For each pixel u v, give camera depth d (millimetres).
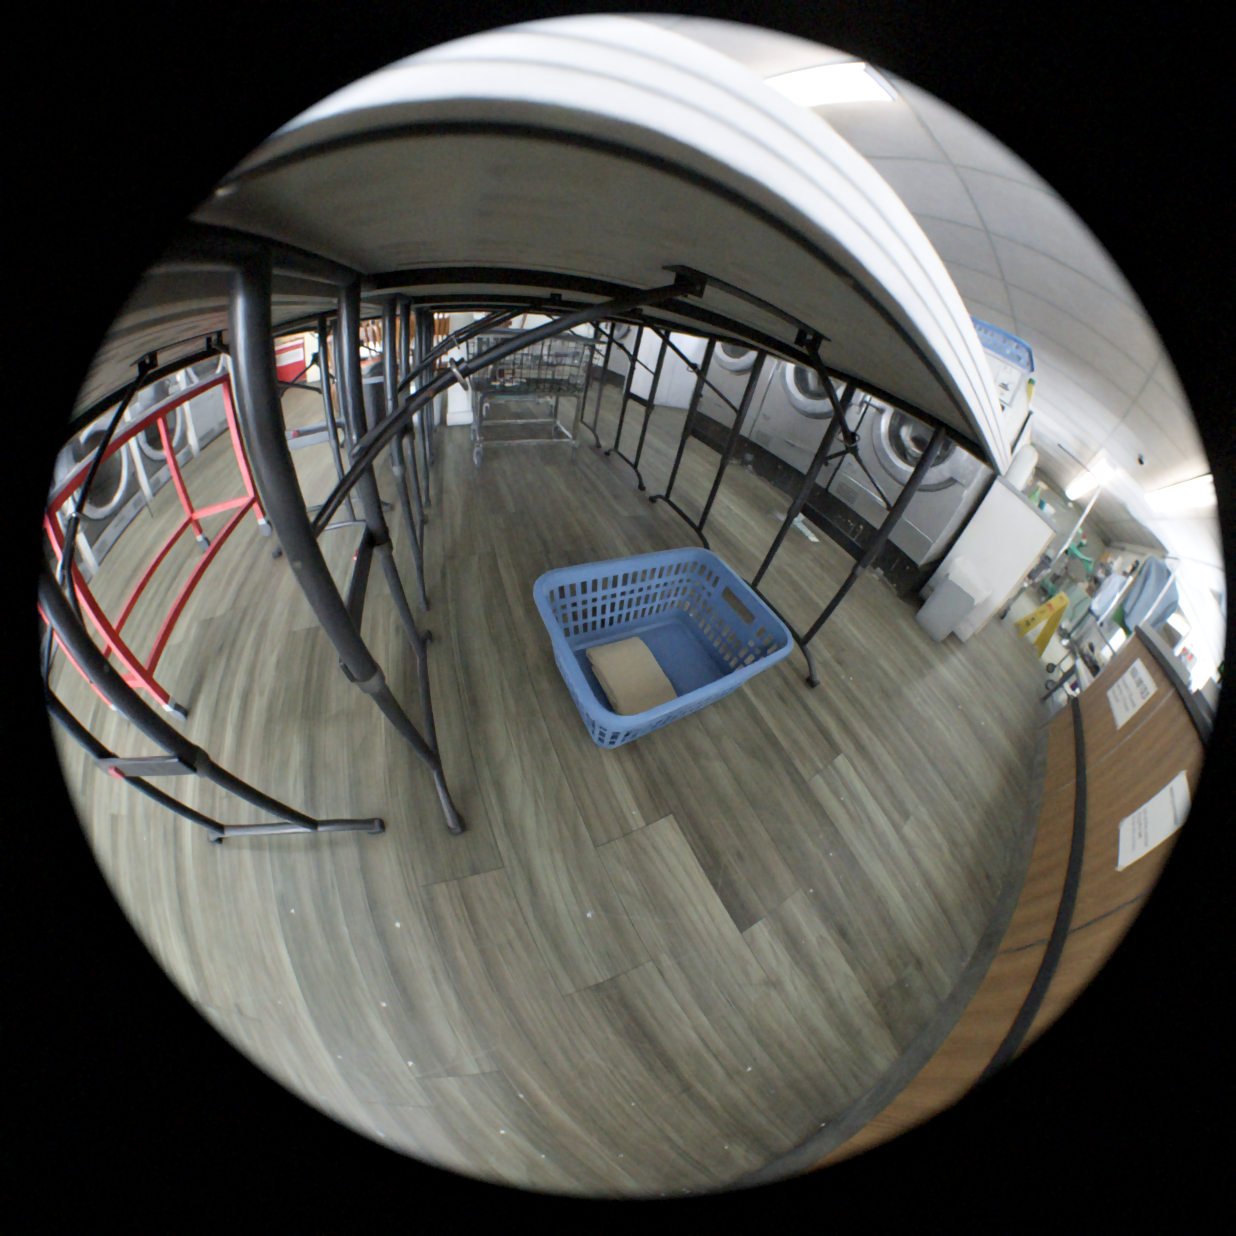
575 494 1528
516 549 1156
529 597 1005
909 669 1139
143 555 546
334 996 176
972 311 1273
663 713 541
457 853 491
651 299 284
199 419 1249
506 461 1677
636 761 716
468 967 337
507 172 78
